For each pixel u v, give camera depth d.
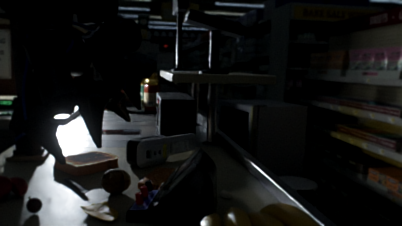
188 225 0.545
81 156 0.852
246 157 0.868
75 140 1.130
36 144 0.894
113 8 0.733
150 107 1.848
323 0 4.611
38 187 0.694
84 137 1.180
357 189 2.347
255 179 0.782
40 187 0.694
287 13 4.400
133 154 0.834
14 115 0.864
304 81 5.145
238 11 16.757
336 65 2.627
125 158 0.928
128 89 0.831
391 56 2.057
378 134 2.182
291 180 2.199
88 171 0.783
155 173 0.755
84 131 1.286
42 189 0.683
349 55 2.572
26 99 0.850
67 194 0.661
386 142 2.023
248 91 6.434
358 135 2.285
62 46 0.650
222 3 14.429
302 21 5.013
